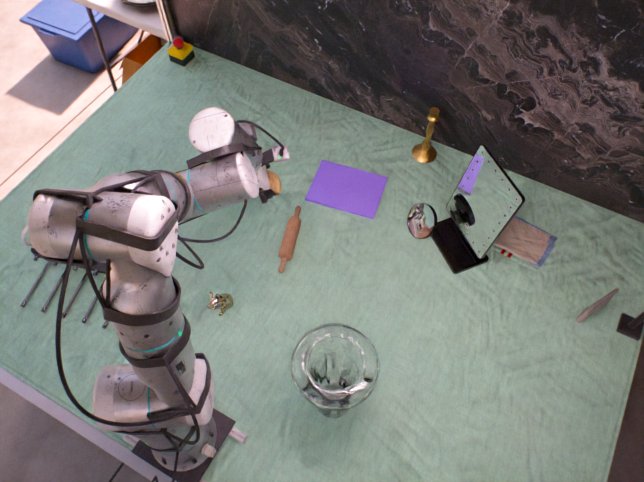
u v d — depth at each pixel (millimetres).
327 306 1529
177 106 1934
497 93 1574
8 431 2155
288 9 1720
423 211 1614
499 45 1452
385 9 1541
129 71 2872
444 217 1688
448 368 1437
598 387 1411
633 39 1269
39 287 1558
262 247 1630
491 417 1371
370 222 1677
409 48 1605
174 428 1074
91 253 724
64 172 1777
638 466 2093
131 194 738
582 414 1375
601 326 1500
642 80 1333
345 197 1714
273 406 1384
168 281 794
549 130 1584
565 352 1460
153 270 761
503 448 1332
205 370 978
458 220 1583
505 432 1352
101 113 1915
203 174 1081
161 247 727
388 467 1308
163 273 773
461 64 1558
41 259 1606
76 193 714
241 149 1086
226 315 1514
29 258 1608
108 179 832
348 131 1874
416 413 1375
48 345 1467
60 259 772
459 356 1454
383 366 1439
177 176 987
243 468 1306
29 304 1530
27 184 1751
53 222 713
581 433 1351
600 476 1299
